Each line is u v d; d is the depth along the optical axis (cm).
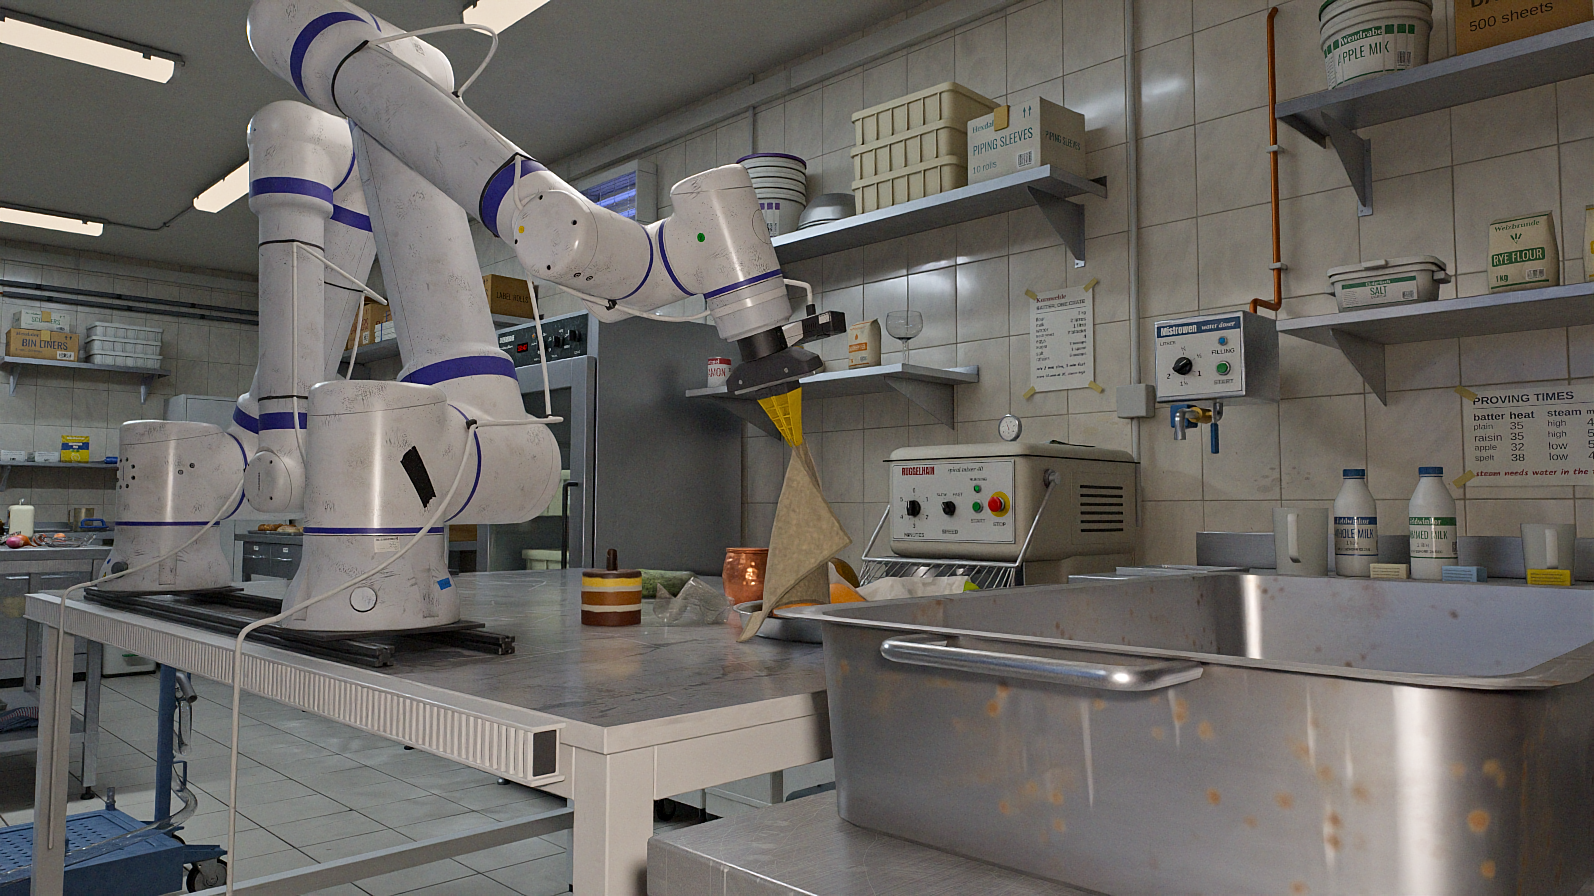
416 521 124.7
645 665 111.8
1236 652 84.6
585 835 82.4
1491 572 233.9
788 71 401.3
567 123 474.6
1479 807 32.7
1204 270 286.1
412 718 94.5
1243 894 36.9
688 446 392.6
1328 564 258.0
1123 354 302.0
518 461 141.0
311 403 124.9
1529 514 231.2
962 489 265.6
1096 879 40.9
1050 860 42.3
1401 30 233.1
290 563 570.7
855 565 371.0
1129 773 39.8
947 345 347.0
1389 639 77.9
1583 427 224.6
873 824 48.9
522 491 142.8
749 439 413.7
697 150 445.7
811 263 393.8
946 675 45.6
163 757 293.8
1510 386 234.9
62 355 676.1
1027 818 43.0
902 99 326.8
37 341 667.5
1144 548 294.6
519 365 403.7
